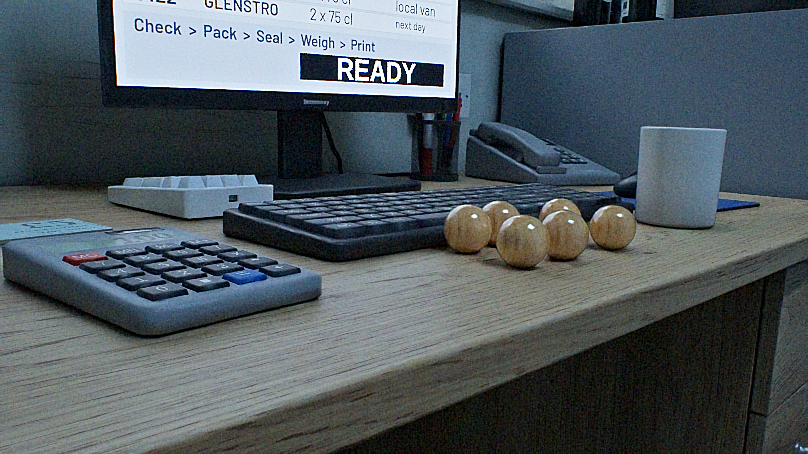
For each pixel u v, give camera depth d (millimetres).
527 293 363
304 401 215
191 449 188
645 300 388
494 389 939
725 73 1107
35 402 203
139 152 910
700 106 1140
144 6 682
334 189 755
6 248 341
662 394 765
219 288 298
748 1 1177
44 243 351
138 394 212
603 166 1277
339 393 225
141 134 909
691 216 634
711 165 628
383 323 298
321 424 221
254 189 614
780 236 615
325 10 820
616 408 807
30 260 323
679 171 629
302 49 807
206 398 211
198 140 969
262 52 774
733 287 495
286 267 333
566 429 860
